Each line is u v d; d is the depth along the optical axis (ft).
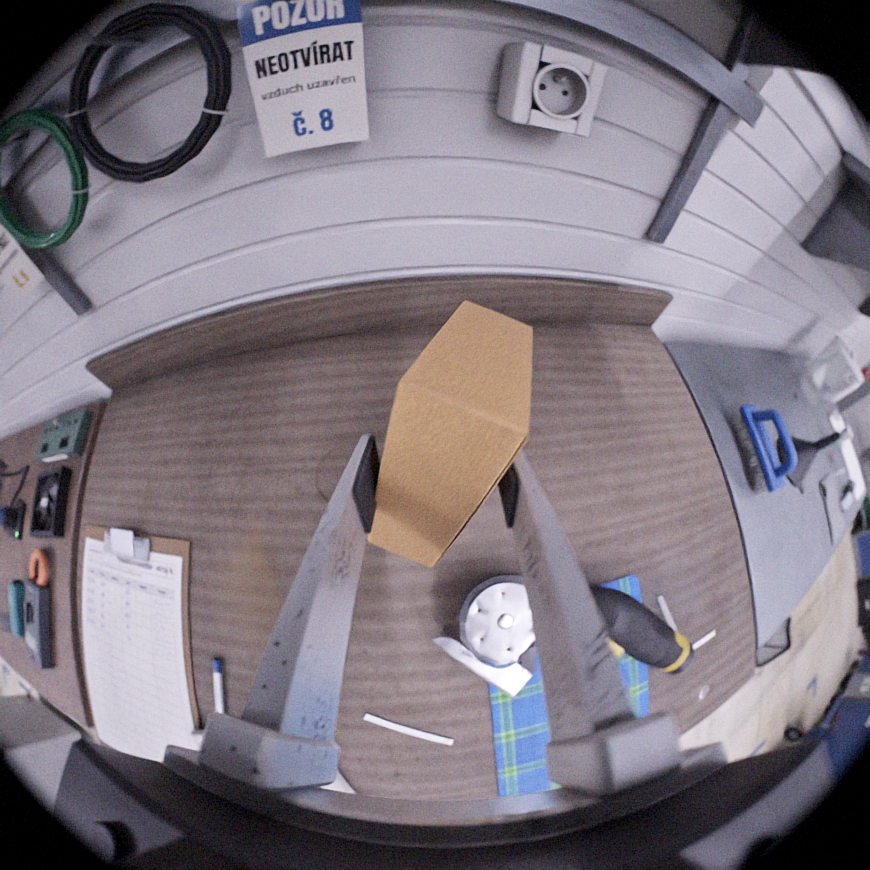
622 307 1.165
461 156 0.615
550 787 0.475
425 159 0.621
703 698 0.552
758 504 1.013
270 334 1.066
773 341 1.519
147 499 0.836
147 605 0.658
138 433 0.949
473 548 0.841
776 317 1.235
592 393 1.086
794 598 0.749
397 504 0.354
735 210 0.622
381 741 0.575
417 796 0.481
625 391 1.100
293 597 0.183
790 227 0.565
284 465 0.927
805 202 0.402
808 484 1.054
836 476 1.077
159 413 0.994
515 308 1.150
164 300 0.804
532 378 1.101
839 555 2.939
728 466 1.107
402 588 0.786
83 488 0.905
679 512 0.883
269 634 0.698
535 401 1.058
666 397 1.102
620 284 1.073
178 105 0.271
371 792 0.480
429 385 0.248
